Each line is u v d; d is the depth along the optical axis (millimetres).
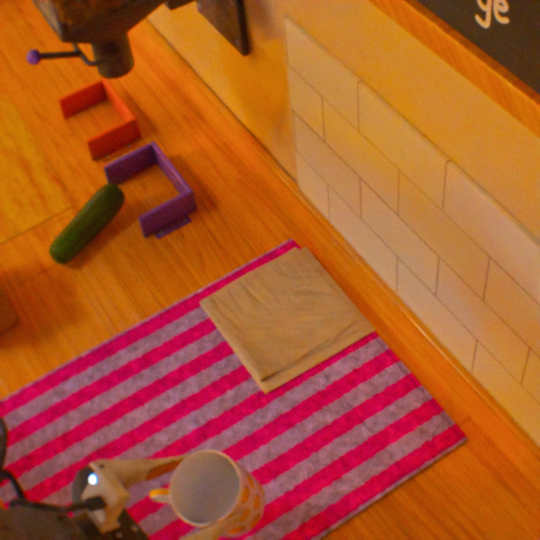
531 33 651
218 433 1069
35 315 1188
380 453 1054
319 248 1267
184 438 1063
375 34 878
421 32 759
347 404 1099
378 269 1141
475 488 1027
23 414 1079
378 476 1033
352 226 1147
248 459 1046
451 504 1013
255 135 1324
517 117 700
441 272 989
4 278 1231
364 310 1201
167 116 1460
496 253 865
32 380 1118
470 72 726
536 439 983
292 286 1216
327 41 975
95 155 1383
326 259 1259
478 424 1080
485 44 707
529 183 773
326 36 971
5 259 1254
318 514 1000
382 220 1059
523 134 746
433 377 1131
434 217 941
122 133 1391
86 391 1105
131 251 1266
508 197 813
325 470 1038
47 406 1088
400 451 1056
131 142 1414
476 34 710
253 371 1118
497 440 1054
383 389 1114
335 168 1105
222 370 1130
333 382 1120
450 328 1039
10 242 1276
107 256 1260
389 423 1081
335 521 994
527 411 969
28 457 1038
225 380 1121
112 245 1274
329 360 1142
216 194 1342
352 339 1162
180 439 1062
